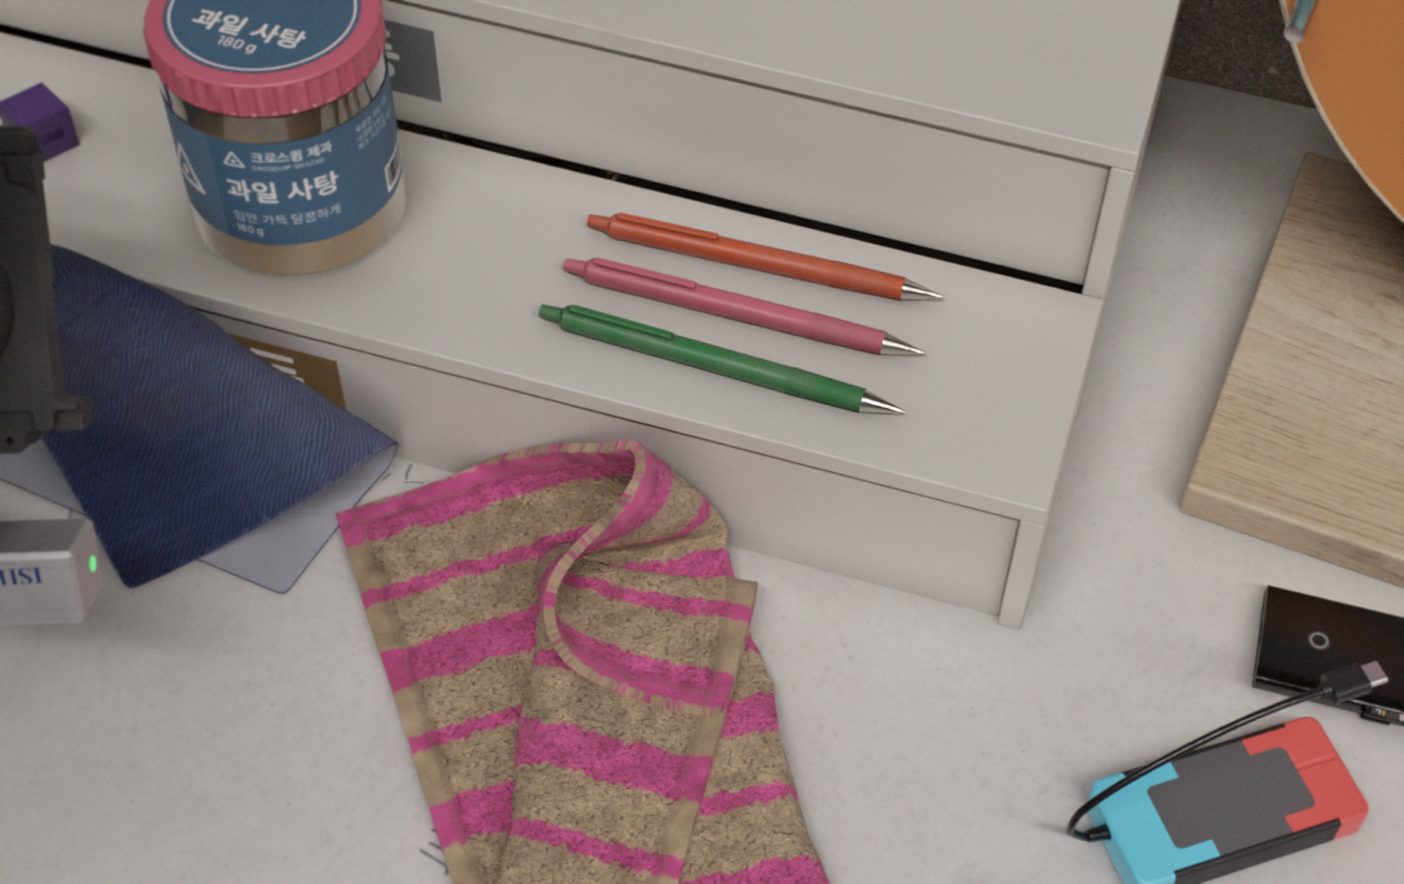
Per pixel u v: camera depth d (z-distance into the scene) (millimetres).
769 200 775
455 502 760
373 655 721
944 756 710
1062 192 731
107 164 770
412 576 739
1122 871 678
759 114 743
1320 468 787
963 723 720
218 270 737
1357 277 860
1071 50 739
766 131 748
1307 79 745
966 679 732
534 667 701
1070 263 757
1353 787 697
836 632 742
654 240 755
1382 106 741
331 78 677
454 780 685
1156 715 728
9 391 605
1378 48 724
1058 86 724
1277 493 777
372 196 728
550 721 684
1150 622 755
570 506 758
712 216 775
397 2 750
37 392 606
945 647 741
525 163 787
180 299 734
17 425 614
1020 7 753
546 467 750
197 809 676
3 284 591
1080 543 777
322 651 720
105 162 771
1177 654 746
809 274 749
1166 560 775
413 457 777
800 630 741
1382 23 716
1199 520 789
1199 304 868
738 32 732
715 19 736
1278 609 751
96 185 762
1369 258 868
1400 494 781
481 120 785
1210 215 905
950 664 736
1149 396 830
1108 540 779
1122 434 815
